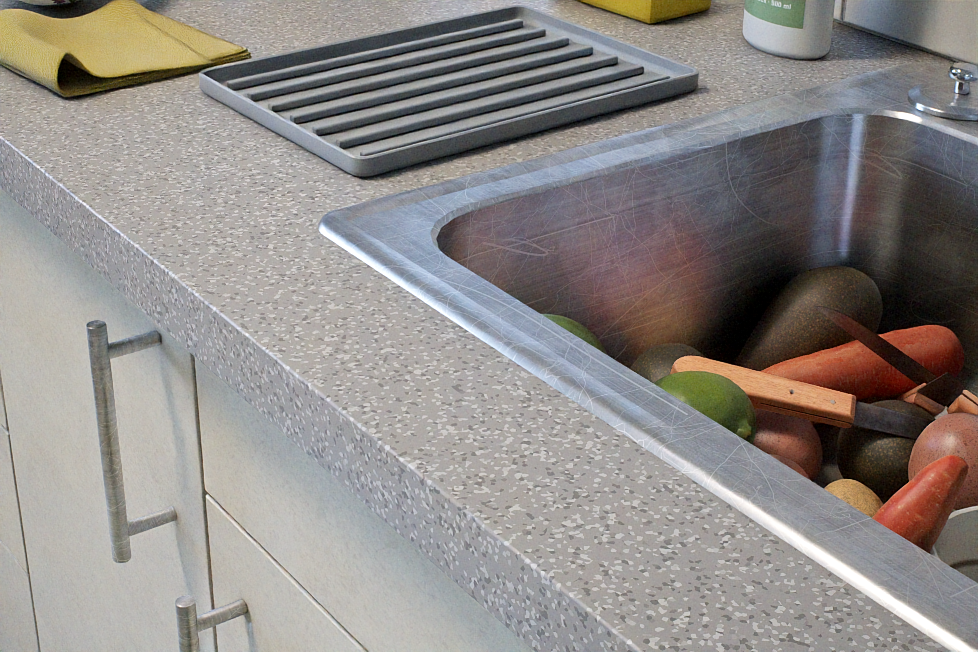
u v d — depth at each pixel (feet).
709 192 3.353
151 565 3.645
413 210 2.975
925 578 1.980
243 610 3.215
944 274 3.475
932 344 3.270
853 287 3.441
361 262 2.791
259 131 3.354
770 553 2.037
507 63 3.740
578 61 3.759
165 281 2.771
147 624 3.781
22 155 3.227
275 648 3.154
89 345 3.151
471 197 3.033
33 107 3.468
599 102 3.430
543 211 3.105
